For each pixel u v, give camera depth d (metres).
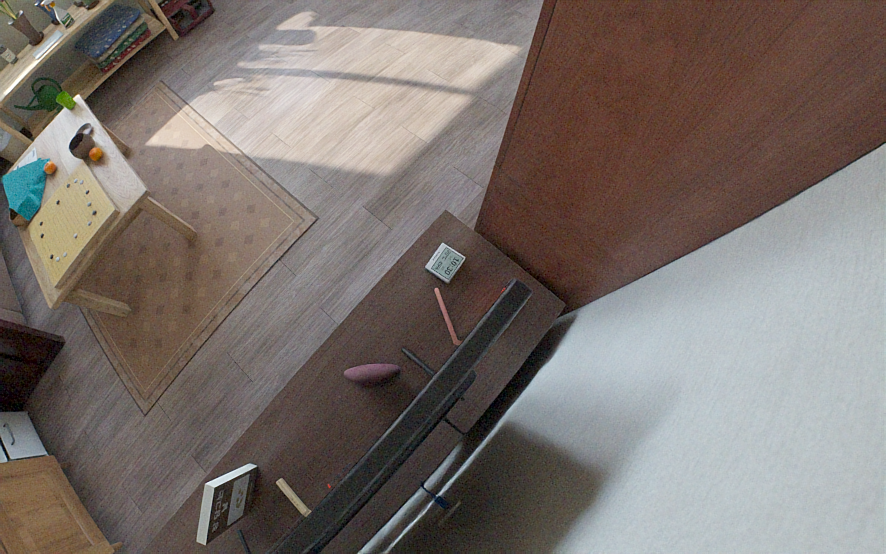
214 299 1.493
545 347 1.065
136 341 1.439
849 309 0.174
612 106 0.439
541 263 0.980
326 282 1.514
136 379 1.389
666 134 0.407
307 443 0.874
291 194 1.635
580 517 0.322
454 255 0.989
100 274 1.537
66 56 1.767
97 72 1.799
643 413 0.366
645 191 0.513
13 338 1.176
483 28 1.962
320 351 0.942
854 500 0.103
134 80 1.949
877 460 0.103
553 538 0.331
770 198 0.344
